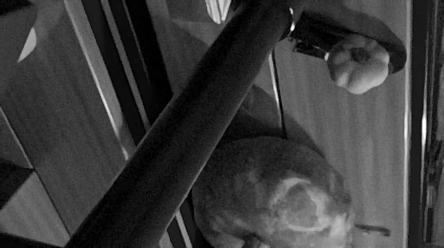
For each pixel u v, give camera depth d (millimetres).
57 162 701
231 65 260
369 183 618
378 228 658
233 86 255
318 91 564
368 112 557
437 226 980
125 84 642
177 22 579
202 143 232
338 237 575
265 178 557
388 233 650
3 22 50
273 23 291
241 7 296
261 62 278
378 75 467
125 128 629
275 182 551
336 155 610
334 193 562
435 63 603
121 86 635
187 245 827
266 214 562
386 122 556
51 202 775
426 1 476
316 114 585
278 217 561
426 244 676
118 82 629
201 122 236
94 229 195
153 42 683
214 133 240
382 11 482
